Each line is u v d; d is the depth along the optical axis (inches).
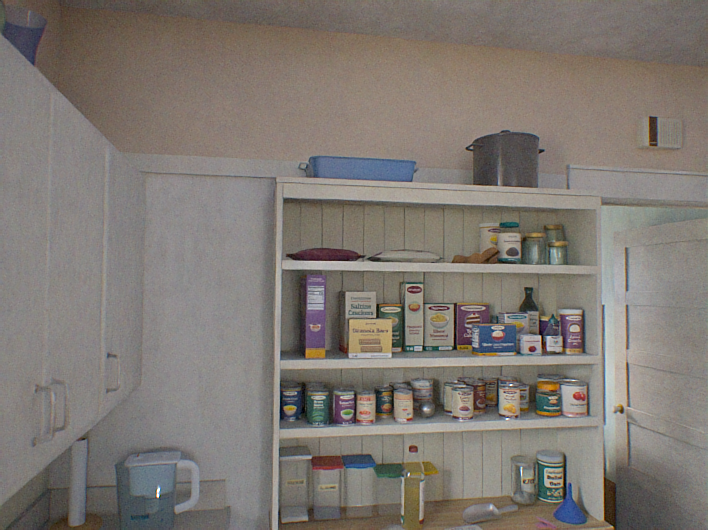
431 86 86.08
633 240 134.49
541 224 88.09
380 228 83.17
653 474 127.08
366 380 81.90
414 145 85.20
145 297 77.07
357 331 72.24
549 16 78.24
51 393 38.28
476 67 87.60
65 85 76.19
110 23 77.59
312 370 80.48
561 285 86.74
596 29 82.02
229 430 78.49
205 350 78.30
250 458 78.88
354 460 77.99
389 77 84.87
